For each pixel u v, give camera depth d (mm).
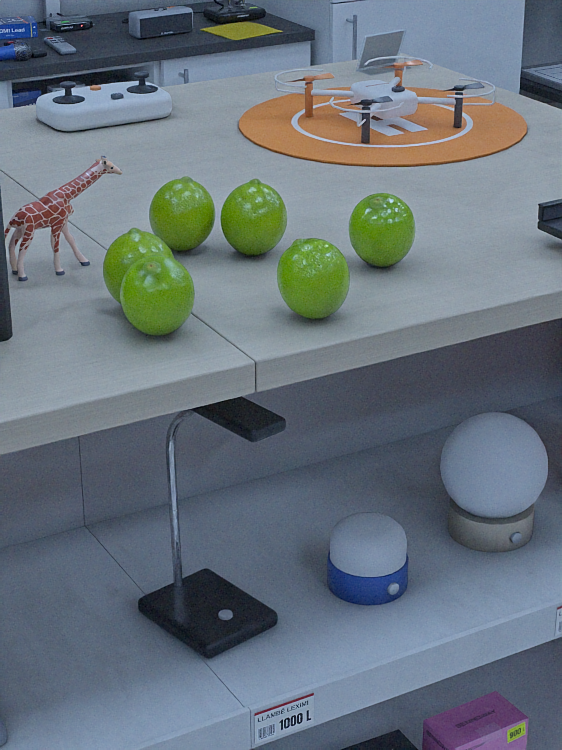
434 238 1282
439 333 1131
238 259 1239
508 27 4354
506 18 4339
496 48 4360
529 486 1386
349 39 4108
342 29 4086
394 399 1600
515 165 1467
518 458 1377
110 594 1356
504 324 1160
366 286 1184
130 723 1191
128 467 1466
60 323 1120
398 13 4154
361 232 1190
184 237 1229
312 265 1089
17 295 1171
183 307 1073
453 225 1311
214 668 1256
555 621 1341
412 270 1214
